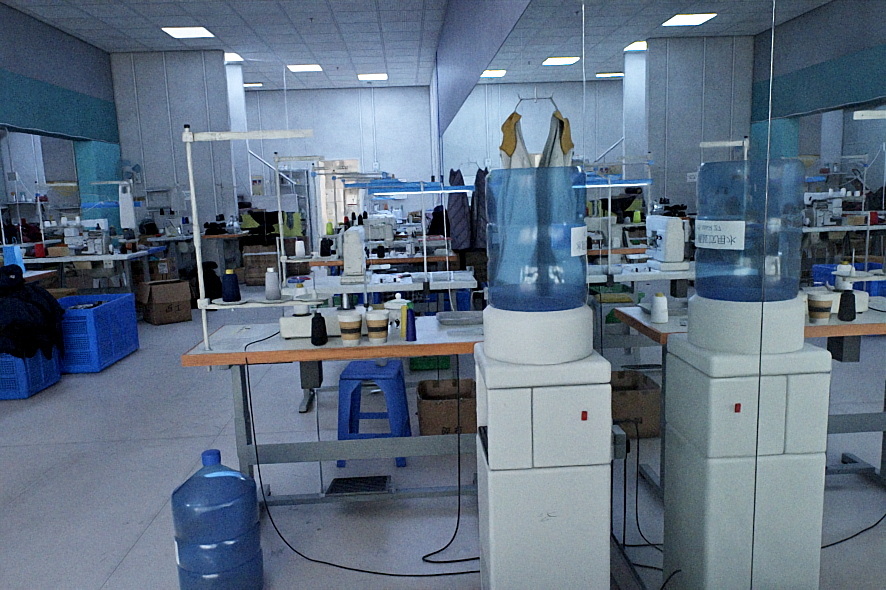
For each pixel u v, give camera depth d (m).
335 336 2.578
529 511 1.807
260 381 4.826
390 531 2.625
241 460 2.633
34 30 8.522
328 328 2.543
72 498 3.022
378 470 3.206
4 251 5.388
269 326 2.824
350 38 10.343
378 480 2.858
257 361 2.372
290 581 2.310
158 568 2.421
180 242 10.055
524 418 1.766
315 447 2.632
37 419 4.154
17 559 2.518
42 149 10.921
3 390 4.597
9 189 13.840
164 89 10.823
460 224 6.608
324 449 2.635
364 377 3.209
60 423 4.062
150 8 8.338
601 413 1.774
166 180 11.044
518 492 1.797
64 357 5.222
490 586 1.851
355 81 14.332
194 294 8.141
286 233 11.406
